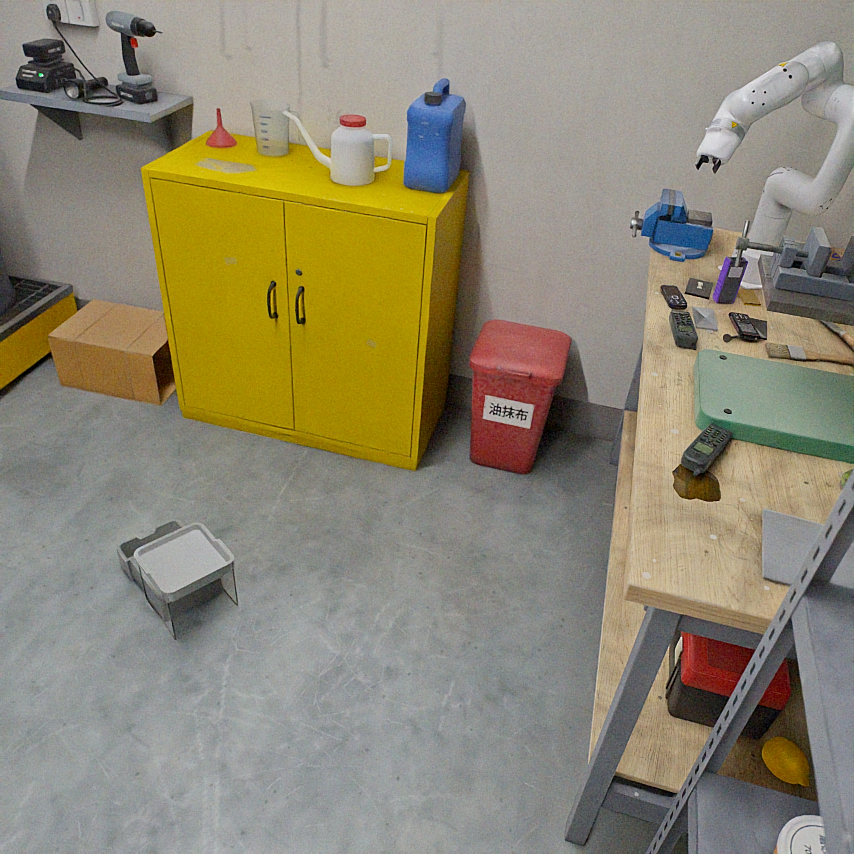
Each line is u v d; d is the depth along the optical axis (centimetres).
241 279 233.8
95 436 265.3
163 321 287.1
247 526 235.3
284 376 251.6
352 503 246.6
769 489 128.7
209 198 220.4
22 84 239.3
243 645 200.5
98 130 265.1
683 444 137.3
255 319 241.2
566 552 235.2
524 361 236.8
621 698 132.6
